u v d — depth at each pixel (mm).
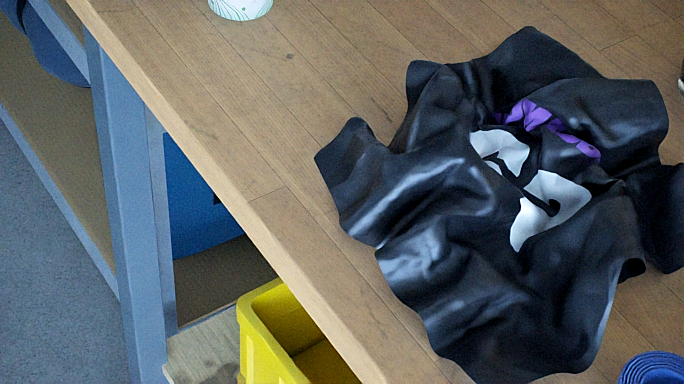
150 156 1306
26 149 1815
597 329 683
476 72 851
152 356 1406
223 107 839
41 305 1755
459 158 715
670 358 673
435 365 691
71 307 1755
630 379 662
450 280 709
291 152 811
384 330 707
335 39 901
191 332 1468
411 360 693
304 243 753
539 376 662
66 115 1847
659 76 892
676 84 887
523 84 836
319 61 881
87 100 1874
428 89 765
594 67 895
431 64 793
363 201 738
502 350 684
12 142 1994
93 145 1803
